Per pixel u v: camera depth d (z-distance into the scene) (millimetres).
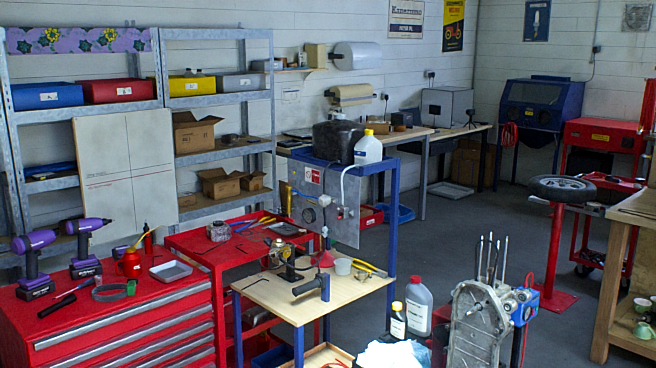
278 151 4238
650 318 2985
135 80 3608
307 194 2208
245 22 4239
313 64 4634
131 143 3352
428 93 5825
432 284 3938
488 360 1601
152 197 3527
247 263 4266
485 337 1593
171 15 3804
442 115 5748
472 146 6599
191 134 3748
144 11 3665
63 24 3330
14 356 1895
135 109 3356
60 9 3302
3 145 2886
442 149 5423
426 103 5869
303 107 4843
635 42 5322
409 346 2027
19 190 2986
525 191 6224
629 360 3047
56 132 3430
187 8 3877
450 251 4526
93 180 3234
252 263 4267
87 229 2103
